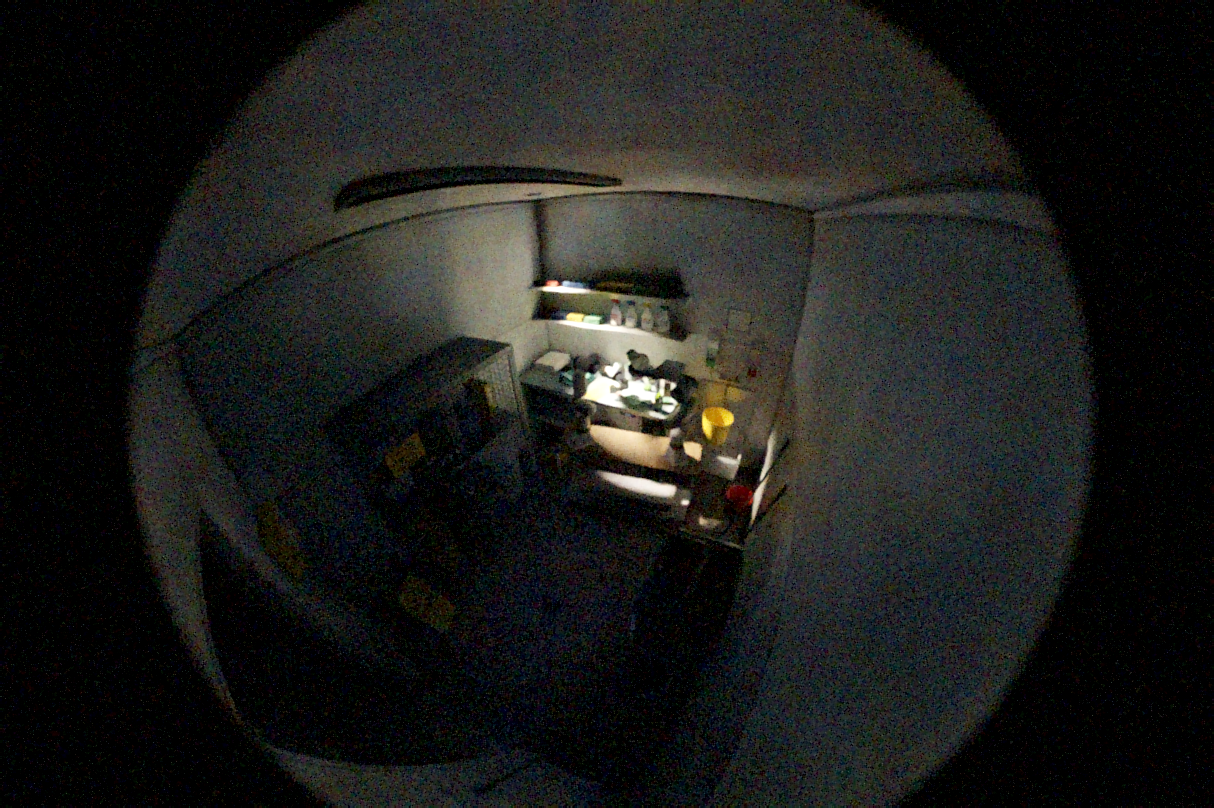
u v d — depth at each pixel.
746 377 2.741
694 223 2.198
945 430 0.296
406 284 1.783
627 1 0.074
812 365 1.554
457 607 2.085
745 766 0.348
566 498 2.967
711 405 3.054
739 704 0.673
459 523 2.274
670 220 2.268
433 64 0.122
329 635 0.845
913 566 0.284
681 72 0.209
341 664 1.325
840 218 1.029
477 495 2.225
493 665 1.715
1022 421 0.112
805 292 2.081
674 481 3.258
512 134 0.459
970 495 0.199
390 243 1.536
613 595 2.265
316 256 1.069
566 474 3.376
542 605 2.180
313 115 0.090
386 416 1.503
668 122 0.429
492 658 1.762
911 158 0.199
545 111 0.353
